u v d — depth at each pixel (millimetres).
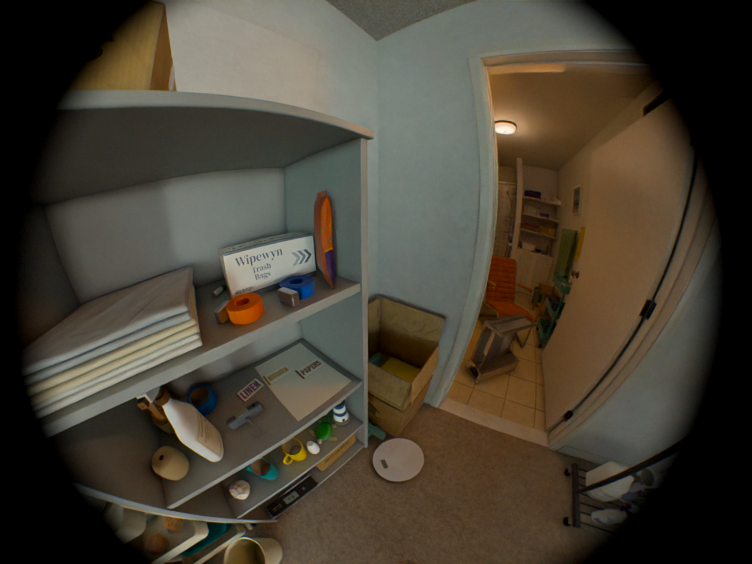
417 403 943
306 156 409
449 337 912
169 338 150
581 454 354
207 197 347
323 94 493
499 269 1962
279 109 162
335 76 482
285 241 375
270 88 346
